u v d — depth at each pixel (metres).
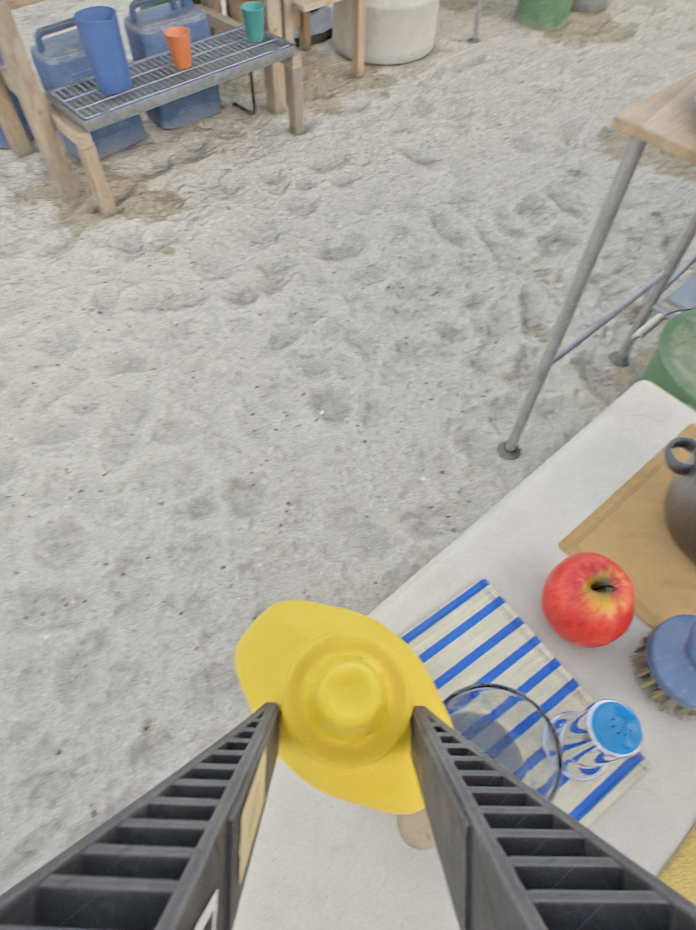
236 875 0.110
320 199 2.054
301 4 2.128
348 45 2.622
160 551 1.308
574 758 0.379
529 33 2.843
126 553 1.305
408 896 0.361
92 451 1.459
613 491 0.523
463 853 0.106
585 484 0.528
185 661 1.174
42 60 1.928
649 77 2.583
